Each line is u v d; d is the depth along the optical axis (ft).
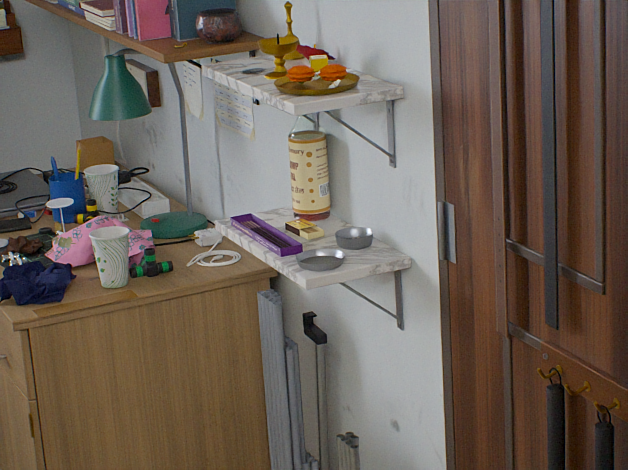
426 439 9.006
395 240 8.880
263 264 10.463
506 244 7.732
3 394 10.631
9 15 13.523
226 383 10.519
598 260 7.018
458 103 7.933
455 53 7.863
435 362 8.715
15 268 10.432
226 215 11.302
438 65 8.039
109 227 10.255
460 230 8.169
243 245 9.233
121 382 10.180
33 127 14.167
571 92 6.987
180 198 12.161
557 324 7.330
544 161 7.161
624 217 6.799
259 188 10.618
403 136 8.545
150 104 12.113
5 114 14.023
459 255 8.231
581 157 7.014
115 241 10.041
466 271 8.194
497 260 7.726
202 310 10.297
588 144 6.944
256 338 10.528
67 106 14.253
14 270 10.429
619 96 6.662
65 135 14.317
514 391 7.973
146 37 10.169
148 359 10.220
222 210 11.357
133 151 13.028
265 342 9.950
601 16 6.650
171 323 10.224
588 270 7.137
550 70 6.971
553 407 7.459
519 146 7.477
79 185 11.596
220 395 10.524
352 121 9.094
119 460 10.323
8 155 14.135
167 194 12.432
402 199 8.702
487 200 7.853
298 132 9.481
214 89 11.025
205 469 10.624
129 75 10.808
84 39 13.698
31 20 13.901
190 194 11.307
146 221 11.332
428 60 8.125
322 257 8.780
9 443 10.767
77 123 14.336
